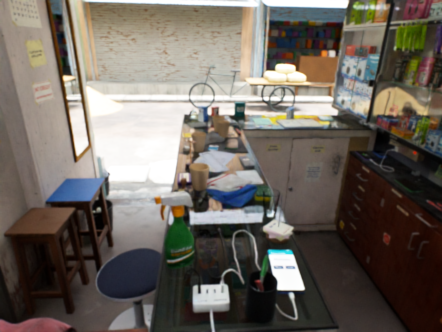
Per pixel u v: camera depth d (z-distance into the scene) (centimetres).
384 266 192.9
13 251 177.1
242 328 70.0
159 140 585.4
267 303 68.8
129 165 470.7
